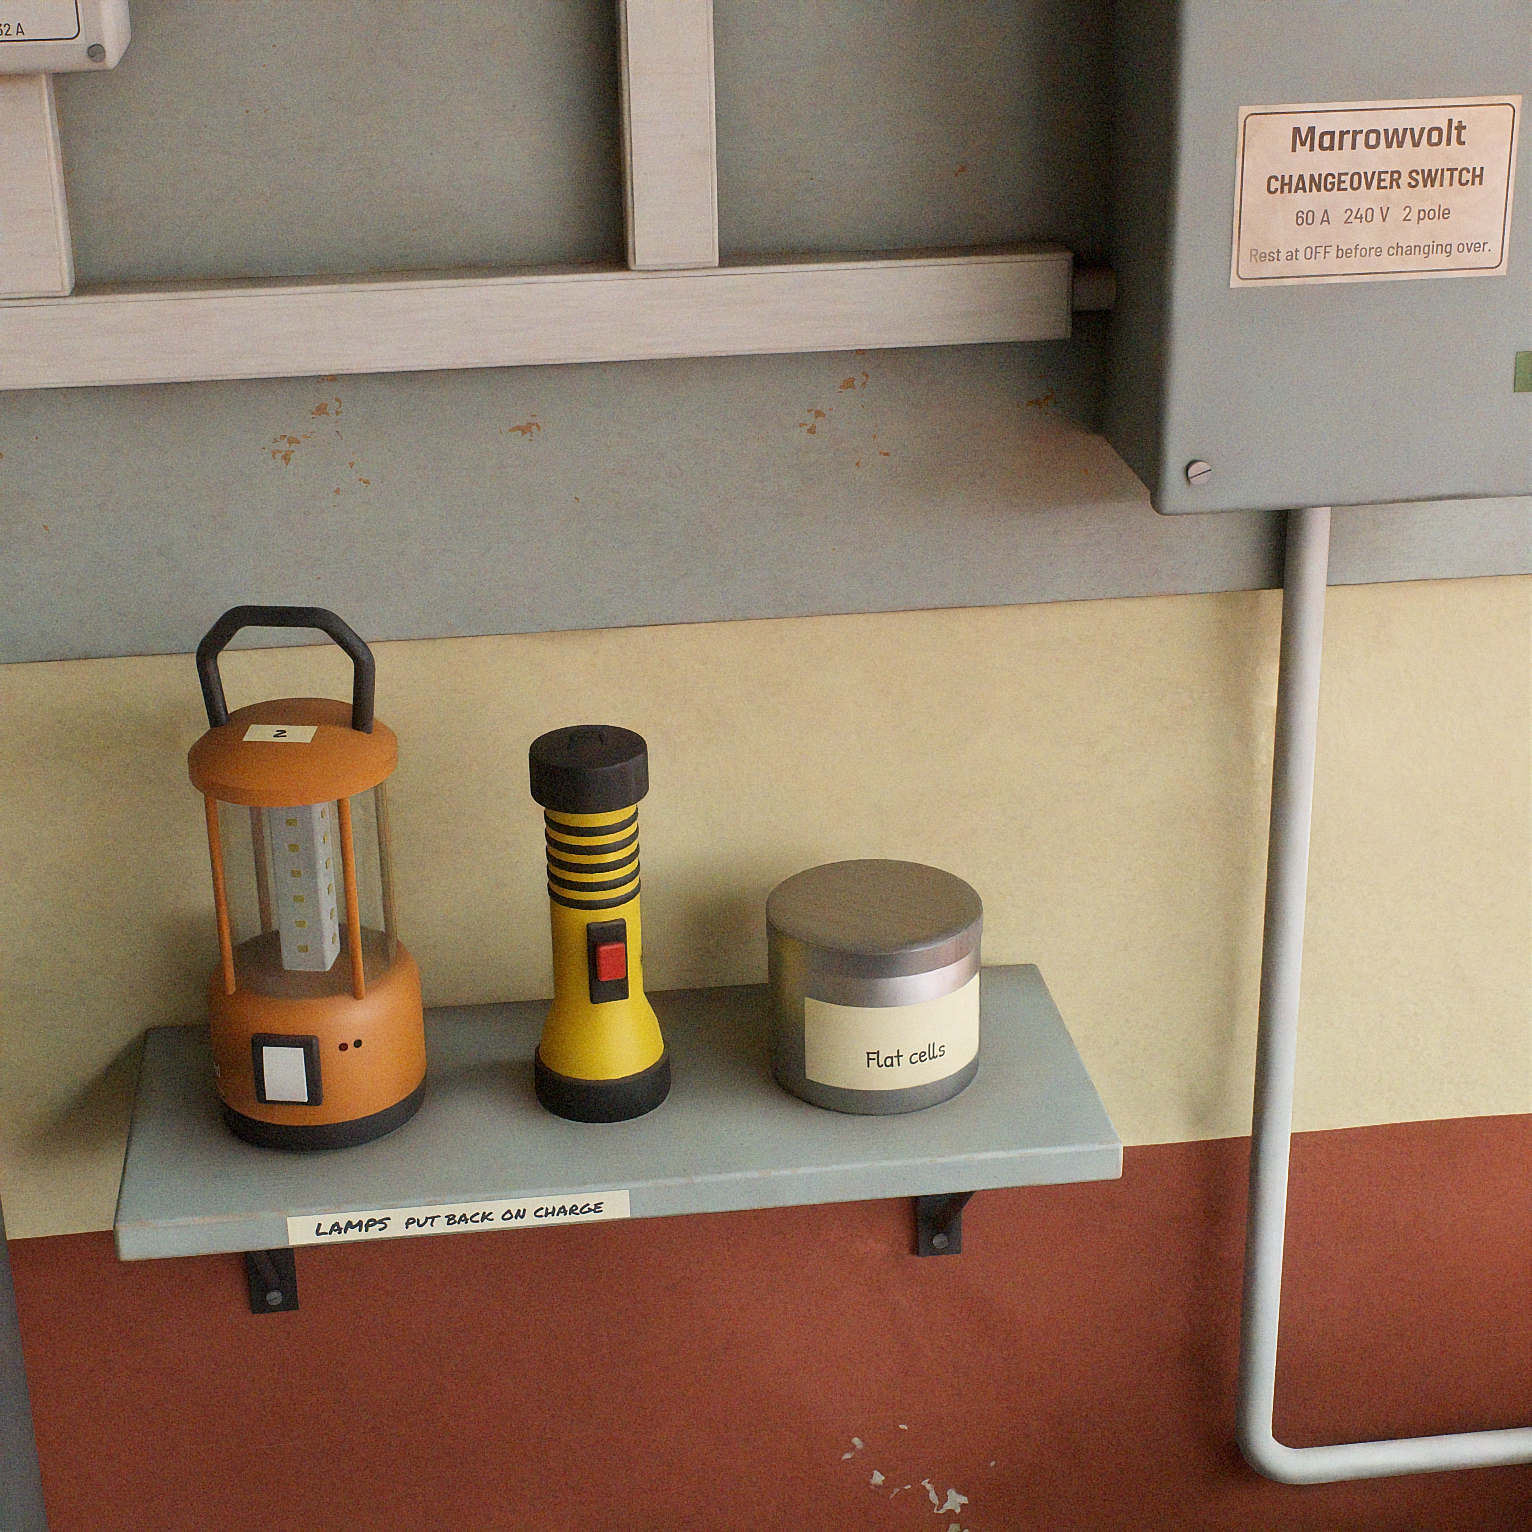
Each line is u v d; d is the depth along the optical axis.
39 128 1.161
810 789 1.371
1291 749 1.353
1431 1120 1.492
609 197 1.229
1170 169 1.141
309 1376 1.464
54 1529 1.480
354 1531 1.505
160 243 1.211
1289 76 1.130
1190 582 1.335
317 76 1.193
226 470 1.254
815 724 1.358
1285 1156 1.444
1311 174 1.147
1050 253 1.239
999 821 1.391
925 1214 1.468
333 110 1.199
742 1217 1.461
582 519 1.284
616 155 1.222
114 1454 1.467
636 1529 1.529
